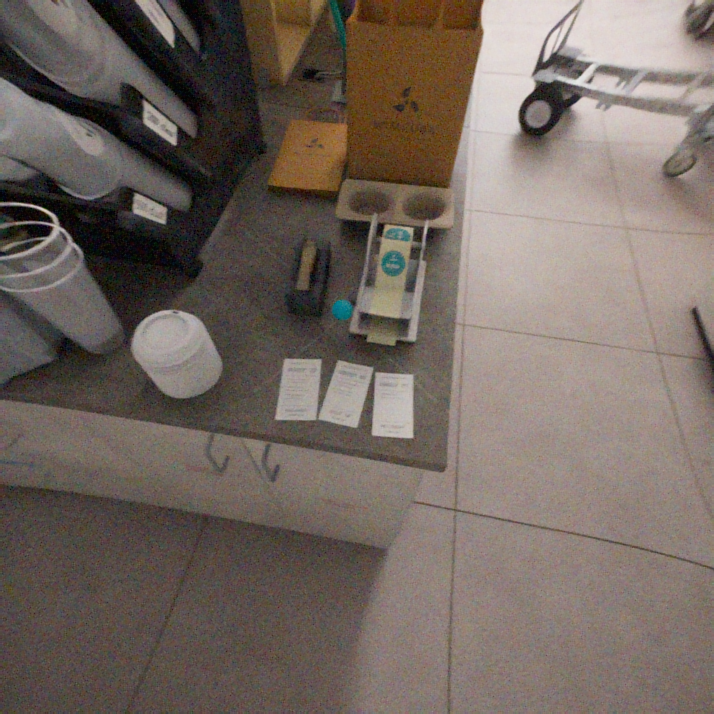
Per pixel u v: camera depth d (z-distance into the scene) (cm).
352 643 121.2
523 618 125.7
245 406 60.8
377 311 63.2
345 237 81.5
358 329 67.6
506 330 184.9
